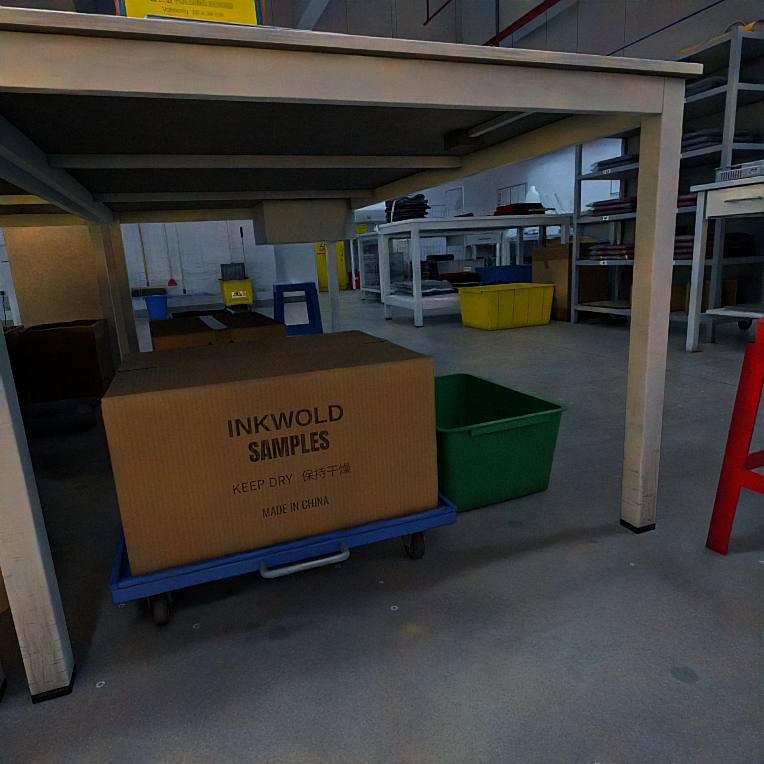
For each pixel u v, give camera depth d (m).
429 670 0.818
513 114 1.132
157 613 0.920
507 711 0.738
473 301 4.181
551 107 0.892
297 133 1.244
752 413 0.995
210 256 6.731
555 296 4.376
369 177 2.034
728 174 2.613
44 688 0.796
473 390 1.711
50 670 0.793
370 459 0.969
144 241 6.446
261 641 0.900
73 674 0.833
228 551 0.912
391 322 4.865
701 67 0.957
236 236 6.789
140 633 0.935
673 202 1.018
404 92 0.805
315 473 0.938
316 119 1.126
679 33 6.497
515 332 3.928
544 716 0.727
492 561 1.091
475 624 0.912
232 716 0.755
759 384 0.980
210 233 6.679
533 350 3.228
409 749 0.690
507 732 0.706
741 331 3.472
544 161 9.065
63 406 2.386
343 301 7.310
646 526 1.165
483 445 1.265
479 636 0.883
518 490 1.350
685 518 1.216
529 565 1.071
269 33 0.711
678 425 1.815
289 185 2.135
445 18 9.629
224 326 1.809
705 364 2.645
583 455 1.605
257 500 0.911
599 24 7.608
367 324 4.819
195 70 0.706
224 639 0.909
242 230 6.611
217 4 1.157
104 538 1.270
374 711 0.750
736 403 1.020
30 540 0.749
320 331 3.349
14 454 0.722
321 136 1.289
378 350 1.058
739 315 2.754
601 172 3.731
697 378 2.395
